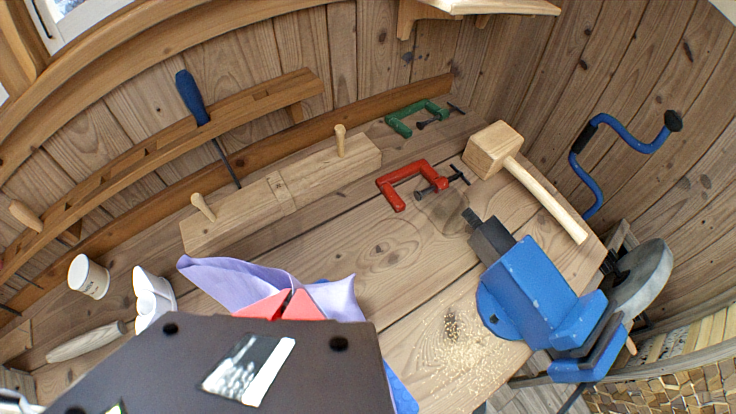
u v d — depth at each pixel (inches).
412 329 14.63
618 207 30.31
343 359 2.74
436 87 25.26
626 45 19.15
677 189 19.17
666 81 15.91
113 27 7.32
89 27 8.58
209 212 15.88
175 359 2.35
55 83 6.68
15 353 9.18
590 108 29.27
